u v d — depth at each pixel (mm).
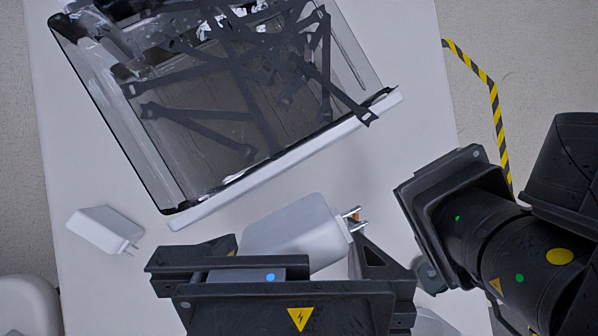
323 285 129
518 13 1463
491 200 183
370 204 525
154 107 346
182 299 129
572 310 100
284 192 504
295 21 371
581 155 120
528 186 145
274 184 502
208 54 360
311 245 178
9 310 434
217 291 130
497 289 151
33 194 1101
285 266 142
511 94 1432
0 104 1100
